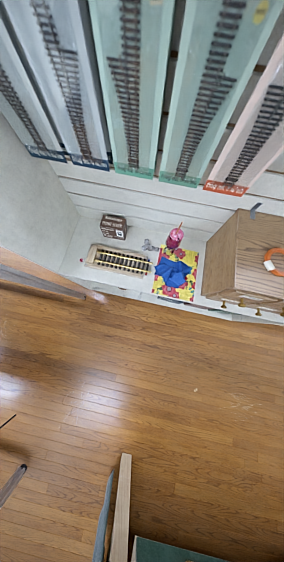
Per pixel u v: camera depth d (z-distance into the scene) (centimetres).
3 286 124.8
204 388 108.8
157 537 87.8
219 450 99.4
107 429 100.9
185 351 115.1
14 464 94.8
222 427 102.9
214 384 109.7
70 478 93.7
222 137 33.9
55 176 54.8
